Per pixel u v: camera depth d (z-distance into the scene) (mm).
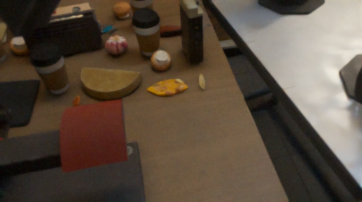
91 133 440
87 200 568
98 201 567
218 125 707
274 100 1852
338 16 1022
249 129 697
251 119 715
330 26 989
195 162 648
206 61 843
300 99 800
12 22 248
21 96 769
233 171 633
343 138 722
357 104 785
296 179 1571
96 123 449
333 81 837
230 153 659
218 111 732
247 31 983
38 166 455
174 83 784
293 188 1541
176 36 915
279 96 853
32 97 766
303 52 914
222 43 2089
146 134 696
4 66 850
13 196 577
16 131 709
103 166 612
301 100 798
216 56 855
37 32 802
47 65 703
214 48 877
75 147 431
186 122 714
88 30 837
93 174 602
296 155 1659
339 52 910
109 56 866
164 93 762
